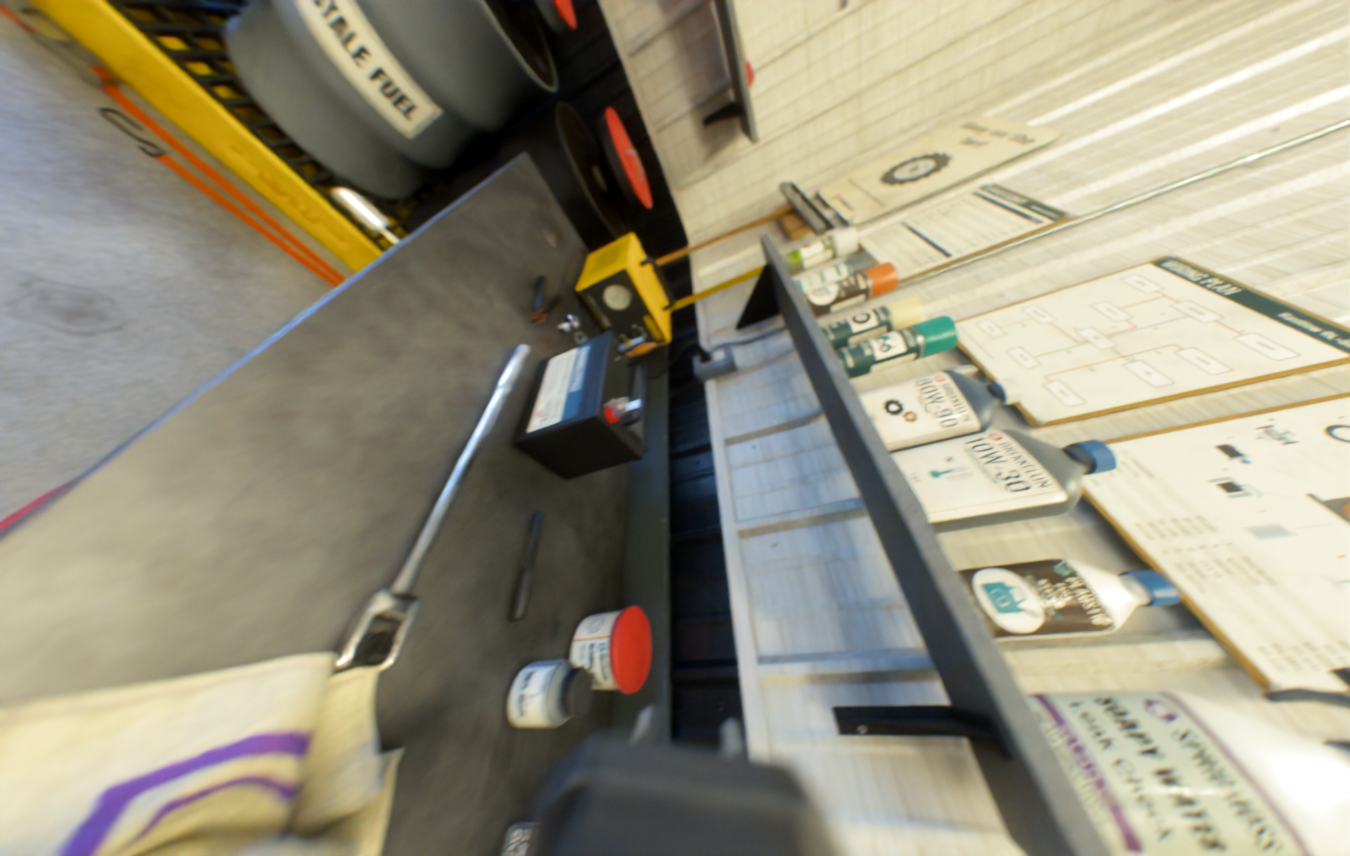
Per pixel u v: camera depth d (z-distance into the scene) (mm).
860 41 1171
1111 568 411
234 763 180
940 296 755
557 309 698
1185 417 468
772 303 939
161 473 206
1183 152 724
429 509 347
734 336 1019
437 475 365
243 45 834
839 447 622
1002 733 257
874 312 644
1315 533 351
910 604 433
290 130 916
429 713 298
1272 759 225
